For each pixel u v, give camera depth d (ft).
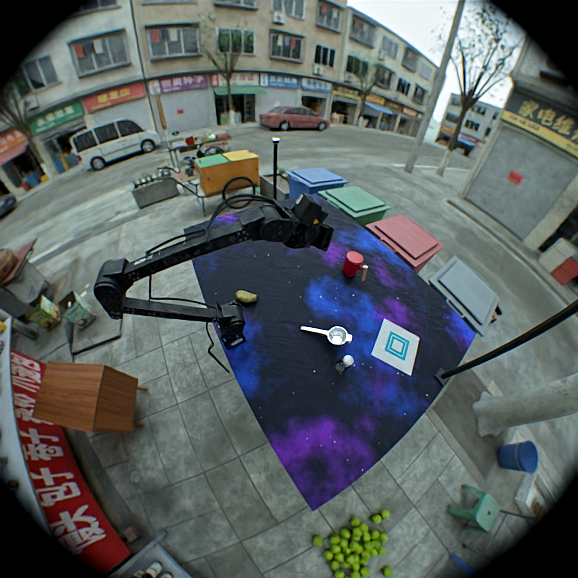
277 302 2.841
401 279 3.279
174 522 2.217
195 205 10.194
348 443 1.683
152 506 2.344
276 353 2.353
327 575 1.662
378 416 1.864
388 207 5.309
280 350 2.381
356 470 1.487
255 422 4.005
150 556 1.377
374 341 2.498
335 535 2.237
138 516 2.099
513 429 3.242
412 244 4.035
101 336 4.745
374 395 2.029
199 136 12.941
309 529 2.415
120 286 1.078
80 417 2.031
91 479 2.306
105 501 2.082
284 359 2.309
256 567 1.781
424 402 1.928
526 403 2.483
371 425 1.801
